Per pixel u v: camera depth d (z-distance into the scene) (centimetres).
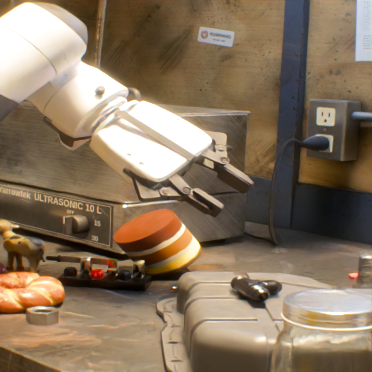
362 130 148.3
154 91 180.4
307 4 152.1
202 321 87.9
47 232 143.1
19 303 103.3
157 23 177.7
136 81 183.7
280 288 95.9
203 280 102.7
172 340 95.1
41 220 143.7
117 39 186.1
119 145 104.2
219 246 144.2
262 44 160.4
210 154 107.1
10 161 147.8
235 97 166.2
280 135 158.4
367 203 148.3
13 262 128.9
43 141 141.1
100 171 132.5
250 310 90.9
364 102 147.3
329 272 128.5
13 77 95.9
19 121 144.8
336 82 150.6
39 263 122.6
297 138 156.6
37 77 98.0
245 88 164.3
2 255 133.1
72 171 137.0
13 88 96.5
